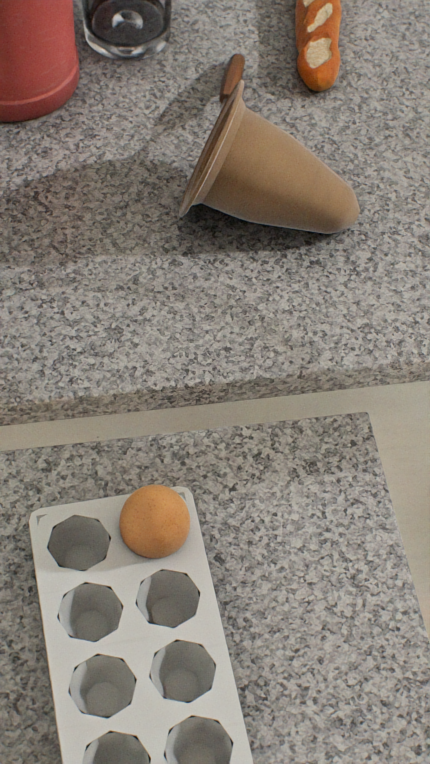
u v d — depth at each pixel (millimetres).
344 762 763
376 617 818
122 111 1091
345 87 1121
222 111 1029
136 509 785
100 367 935
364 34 1163
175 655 785
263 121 971
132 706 750
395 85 1125
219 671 765
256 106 1102
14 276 981
